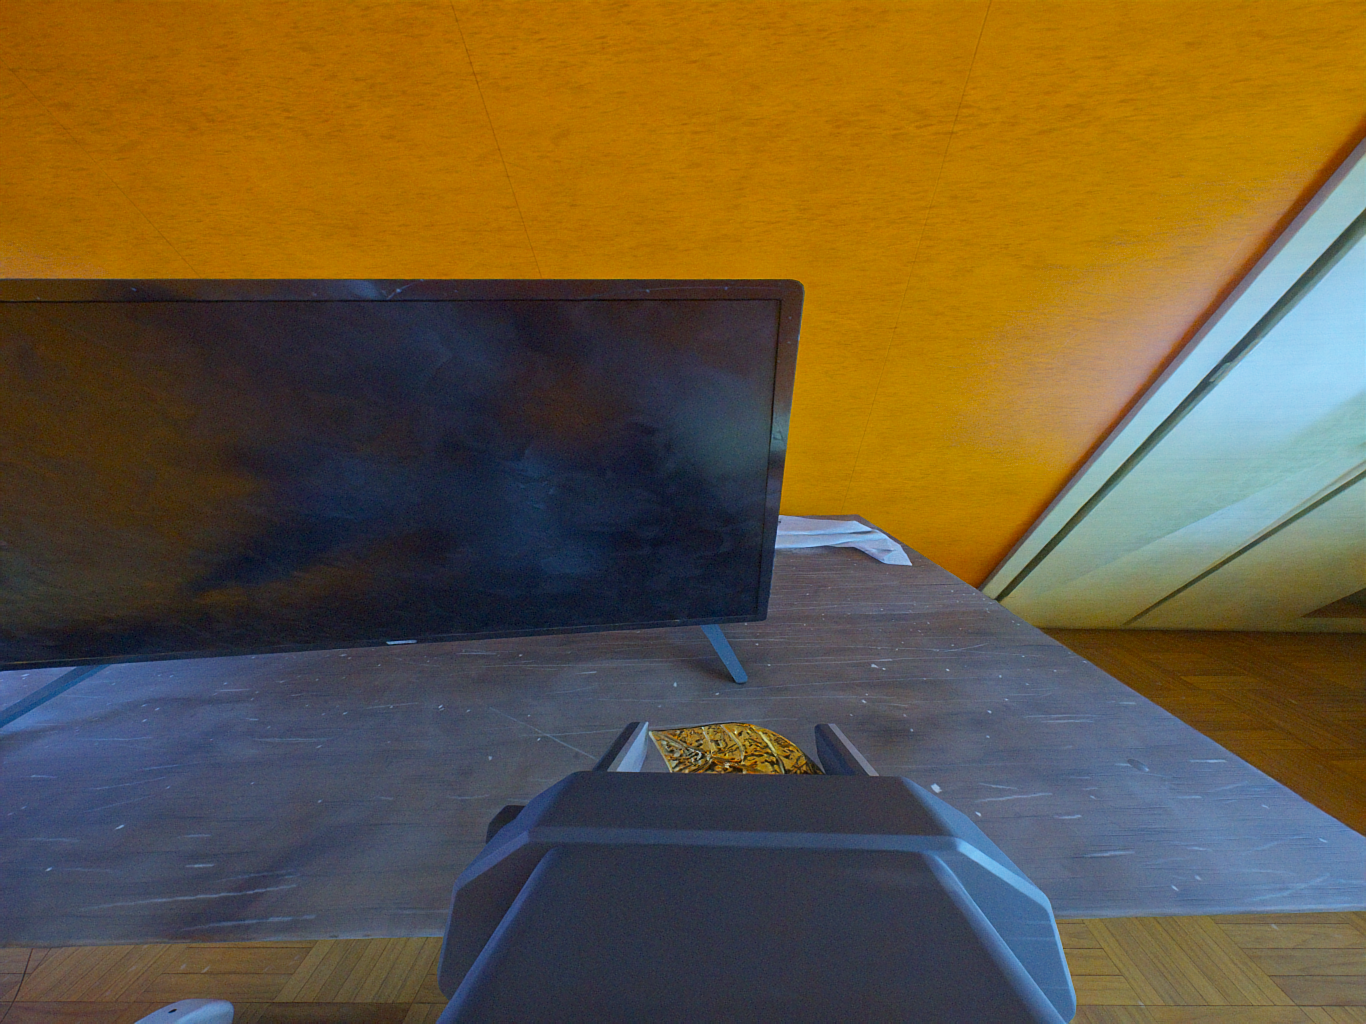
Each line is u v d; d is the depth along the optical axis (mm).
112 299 123
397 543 217
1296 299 474
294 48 370
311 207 462
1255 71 354
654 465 192
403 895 165
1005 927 65
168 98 399
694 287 134
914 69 362
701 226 458
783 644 336
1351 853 171
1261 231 438
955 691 275
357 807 203
